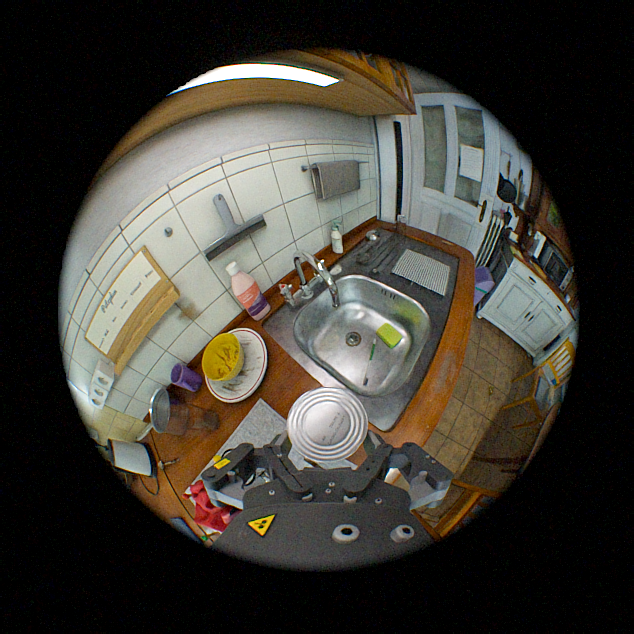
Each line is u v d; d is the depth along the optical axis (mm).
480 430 569
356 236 792
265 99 138
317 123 306
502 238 778
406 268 594
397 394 328
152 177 124
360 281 623
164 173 144
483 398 733
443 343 361
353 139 442
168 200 192
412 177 1096
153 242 212
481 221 676
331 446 103
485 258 1086
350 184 512
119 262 148
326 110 273
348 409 128
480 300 1211
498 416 541
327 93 151
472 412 712
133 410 226
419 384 327
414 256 638
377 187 736
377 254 694
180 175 177
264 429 308
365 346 592
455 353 332
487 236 876
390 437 255
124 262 162
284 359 430
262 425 315
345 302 719
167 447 237
